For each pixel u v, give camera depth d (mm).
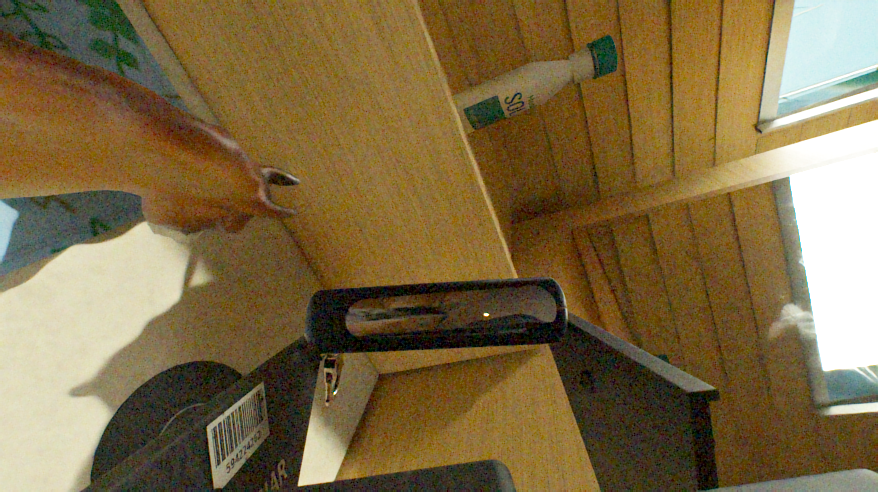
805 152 462
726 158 662
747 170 478
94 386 169
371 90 247
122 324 186
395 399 353
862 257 275
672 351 266
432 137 256
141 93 77
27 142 70
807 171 400
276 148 281
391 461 292
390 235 301
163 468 53
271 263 288
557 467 238
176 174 84
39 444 149
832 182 367
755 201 389
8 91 66
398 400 350
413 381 366
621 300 334
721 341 258
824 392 205
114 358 179
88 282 177
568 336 100
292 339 287
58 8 196
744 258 321
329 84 250
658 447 61
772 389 217
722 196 422
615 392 75
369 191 285
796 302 262
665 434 59
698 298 301
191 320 218
